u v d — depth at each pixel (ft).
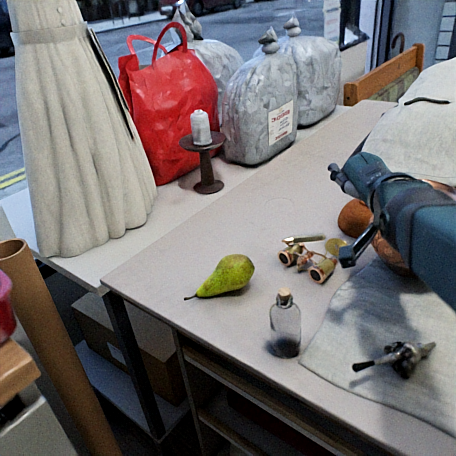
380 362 1.510
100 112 2.494
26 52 2.261
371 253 2.222
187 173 3.617
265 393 2.456
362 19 11.081
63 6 2.283
